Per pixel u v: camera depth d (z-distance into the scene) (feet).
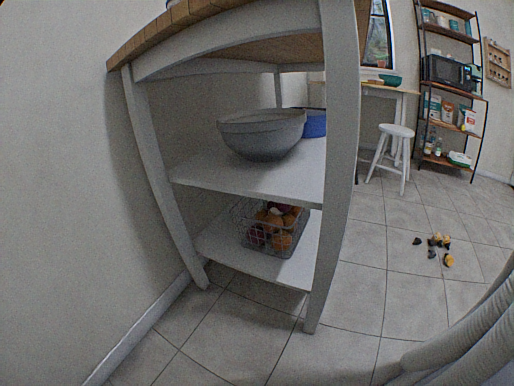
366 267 2.579
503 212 2.516
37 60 0.510
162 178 1.729
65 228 1.108
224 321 2.160
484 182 3.903
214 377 1.527
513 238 1.761
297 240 2.286
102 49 1.018
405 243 2.788
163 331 2.002
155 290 2.139
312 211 2.726
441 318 1.507
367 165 5.530
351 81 0.636
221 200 3.194
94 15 0.758
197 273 2.402
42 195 0.885
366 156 6.152
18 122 0.558
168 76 1.525
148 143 1.510
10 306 0.454
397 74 4.749
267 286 2.579
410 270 2.320
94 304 1.345
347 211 0.949
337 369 1.471
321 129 2.312
